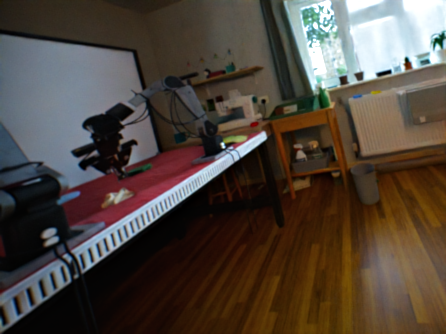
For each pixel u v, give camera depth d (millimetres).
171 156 1176
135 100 675
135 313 906
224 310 822
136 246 1291
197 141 1508
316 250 1013
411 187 1343
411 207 1155
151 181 732
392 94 1643
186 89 824
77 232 410
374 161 1822
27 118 881
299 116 1476
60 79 1012
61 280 343
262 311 782
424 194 1240
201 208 1353
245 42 1975
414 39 1833
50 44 1007
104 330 861
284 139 1907
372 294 747
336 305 740
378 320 664
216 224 1466
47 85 963
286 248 1074
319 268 908
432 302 678
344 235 1066
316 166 1575
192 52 2080
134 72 1380
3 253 436
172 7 2086
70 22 1530
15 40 899
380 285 772
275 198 1248
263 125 1470
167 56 2133
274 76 1946
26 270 332
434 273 768
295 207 1439
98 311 964
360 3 1864
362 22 1870
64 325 932
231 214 1554
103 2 1788
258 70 1970
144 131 1353
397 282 768
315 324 696
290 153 1968
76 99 1054
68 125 1002
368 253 924
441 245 876
